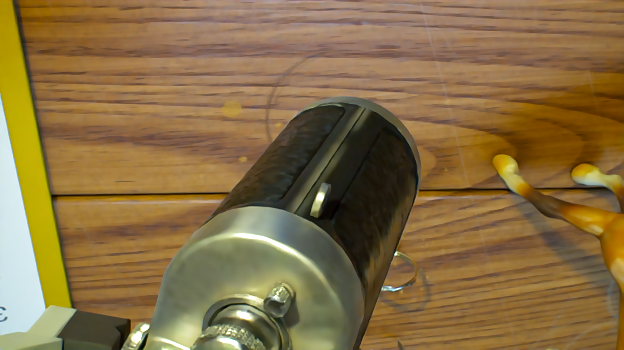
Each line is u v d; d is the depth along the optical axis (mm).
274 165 177
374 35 432
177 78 422
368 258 167
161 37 410
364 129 195
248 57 424
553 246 526
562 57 461
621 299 411
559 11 446
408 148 204
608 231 419
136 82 419
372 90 447
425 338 543
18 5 389
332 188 170
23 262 450
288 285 151
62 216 447
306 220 158
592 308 560
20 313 466
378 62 440
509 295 539
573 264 537
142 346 165
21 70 400
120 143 433
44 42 400
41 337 161
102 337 166
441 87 455
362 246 166
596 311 562
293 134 193
